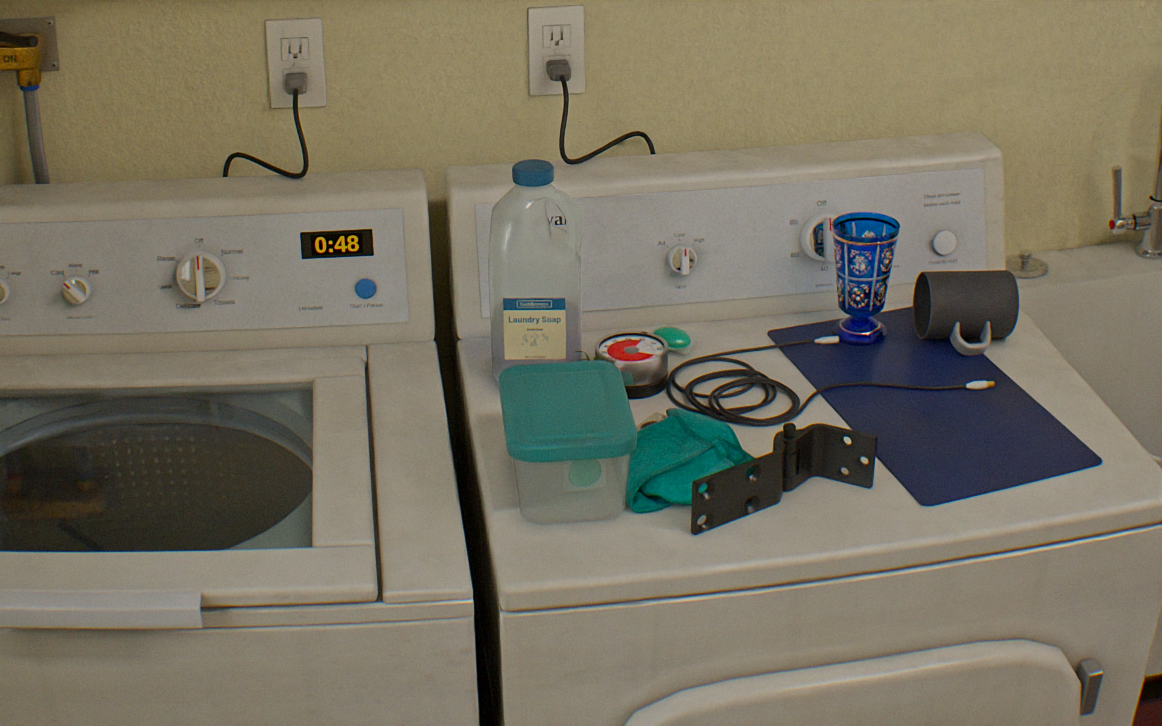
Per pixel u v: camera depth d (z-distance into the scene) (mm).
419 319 1922
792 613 1463
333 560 1442
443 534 1507
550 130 2095
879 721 1466
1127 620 1522
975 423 1666
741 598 1452
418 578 1434
